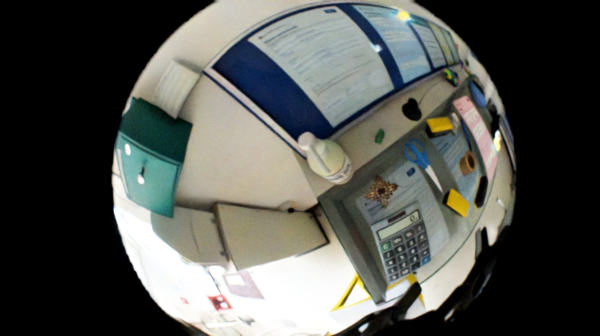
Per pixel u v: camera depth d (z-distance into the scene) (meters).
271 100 0.239
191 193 0.383
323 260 1.114
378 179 0.278
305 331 0.850
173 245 0.193
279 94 0.235
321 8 0.074
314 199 1.053
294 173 0.635
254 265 0.458
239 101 0.216
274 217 0.795
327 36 0.154
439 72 0.189
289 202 0.841
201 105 0.196
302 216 1.078
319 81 0.235
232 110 0.264
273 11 0.063
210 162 0.346
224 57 0.127
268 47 0.150
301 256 1.210
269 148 0.440
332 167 0.228
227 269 0.385
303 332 0.796
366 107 0.303
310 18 0.105
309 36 0.149
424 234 0.193
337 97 0.270
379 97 0.287
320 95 0.258
